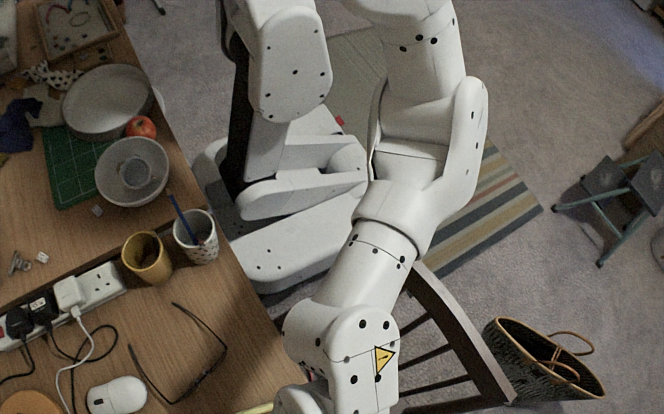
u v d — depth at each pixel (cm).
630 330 156.9
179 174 79.5
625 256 175.1
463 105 40.0
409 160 44.2
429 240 42.8
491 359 57.2
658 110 182.2
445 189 41.8
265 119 72.0
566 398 119.6
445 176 41.3
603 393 112.5
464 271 159.7
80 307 61.7
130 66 86.7
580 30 265.2
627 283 168.1
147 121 77.6
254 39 57.4
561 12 272.3
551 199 183.4
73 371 58.6
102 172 71.8
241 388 63.2
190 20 206.0
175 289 69.1
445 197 42.4
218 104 181.0
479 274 160.0
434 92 41.3
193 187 78.7
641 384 145.1
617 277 168.8
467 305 153.2
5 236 67.6
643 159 156.3
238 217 133.5
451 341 64.1
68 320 62.5
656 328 159.0
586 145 205.4
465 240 165.9
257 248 112.7
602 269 169.6
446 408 71.8
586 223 180.3
